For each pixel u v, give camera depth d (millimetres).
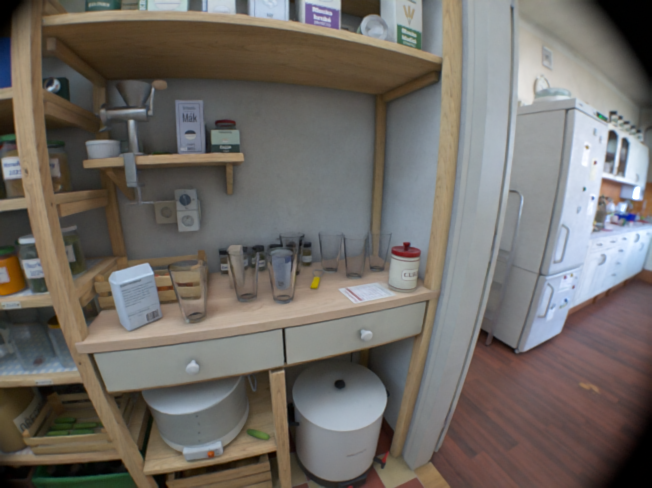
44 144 402
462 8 559
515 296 1645
